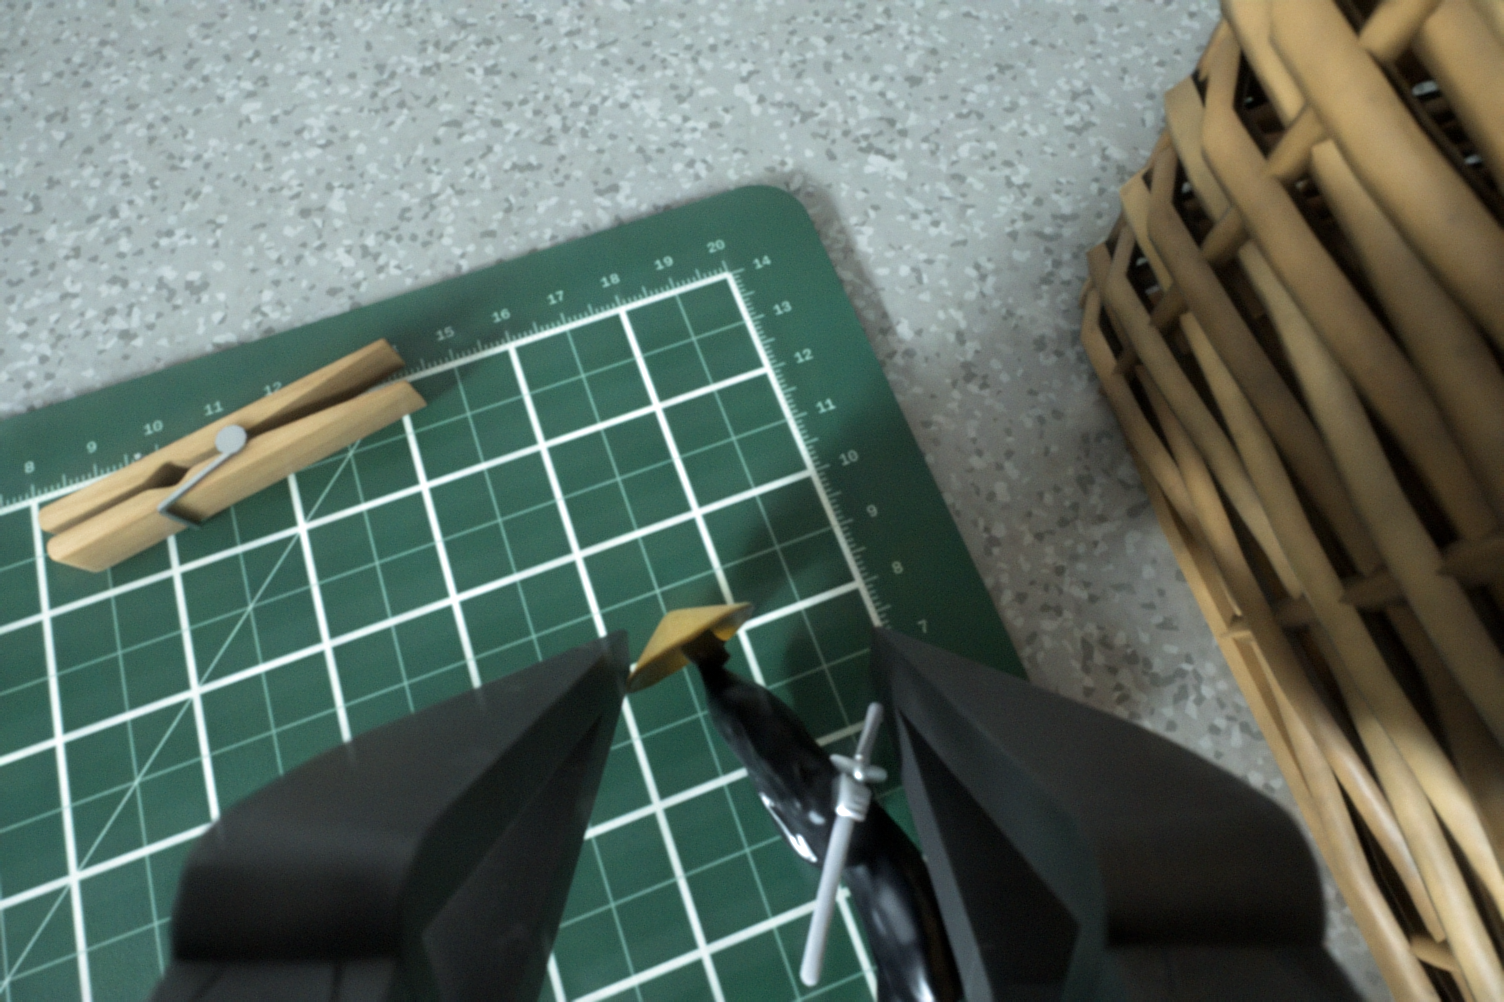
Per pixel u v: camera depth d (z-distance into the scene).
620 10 0.207
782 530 0.161
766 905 0.140
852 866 0.123
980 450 0.169
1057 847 0.075
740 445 0.166
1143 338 0.145
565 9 0.207
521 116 0.197
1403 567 0.102
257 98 0.199
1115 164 0.191
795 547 0.160
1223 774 0.078
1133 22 0.205
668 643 0.128
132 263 0.184
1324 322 0.103
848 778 0.123
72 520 0.151
